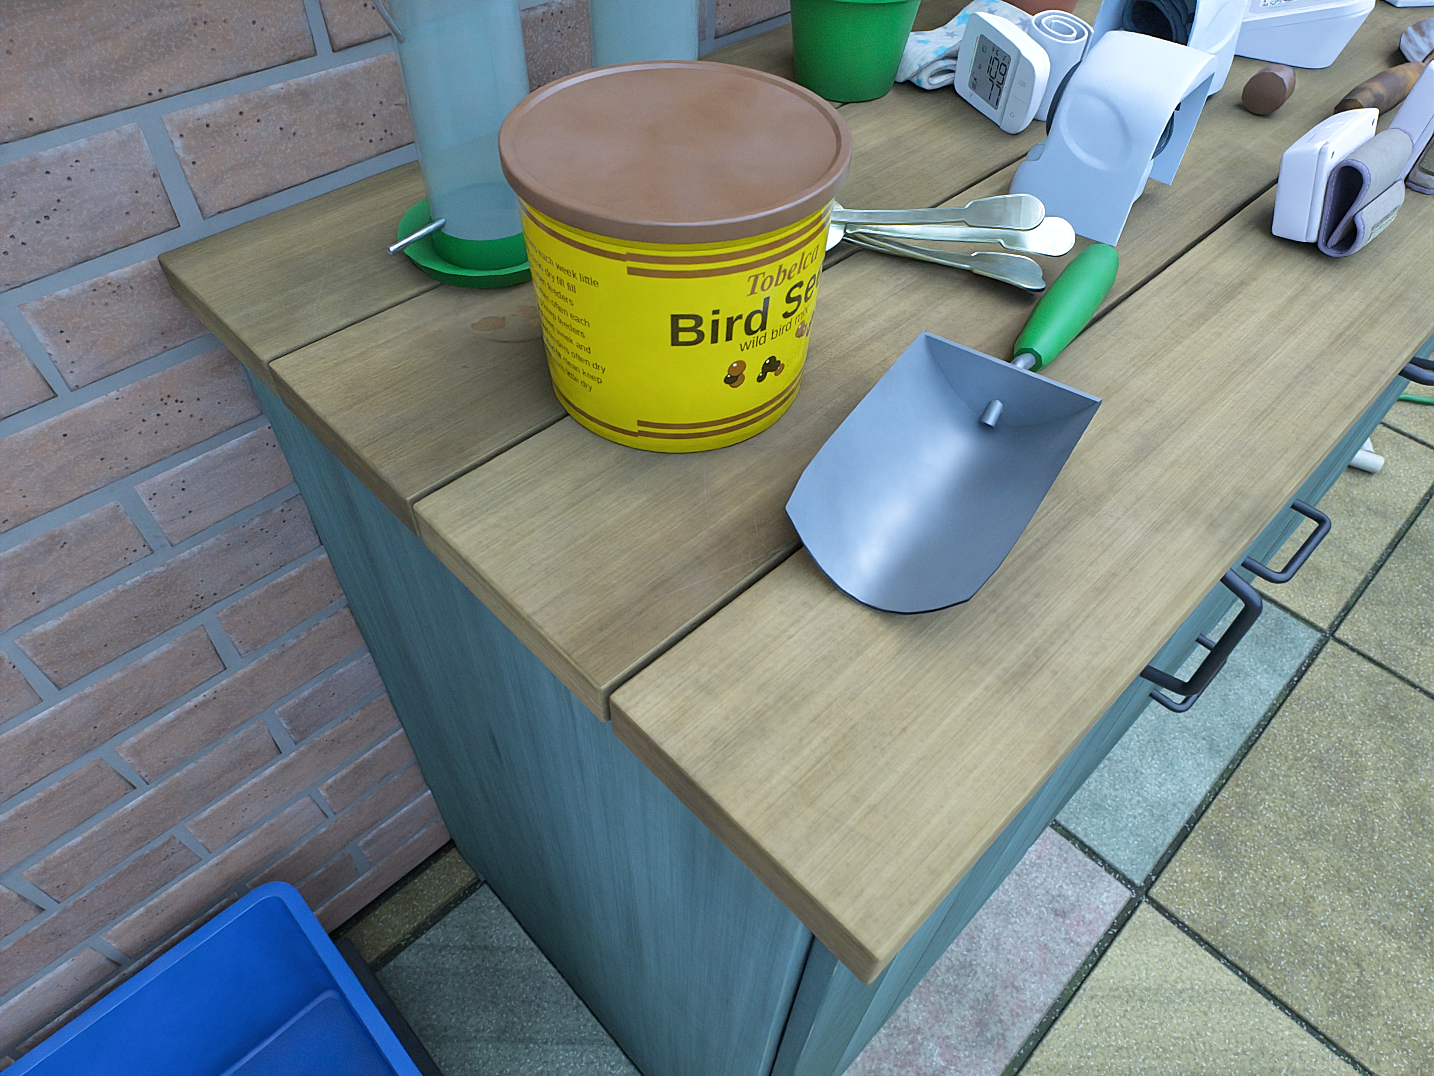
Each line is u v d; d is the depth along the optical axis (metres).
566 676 0.394
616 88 0.439
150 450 0.643
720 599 0.404
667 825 0.469
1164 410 0.491
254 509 0.733
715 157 0.396
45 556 0.633
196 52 0.529
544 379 0.497
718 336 0.407
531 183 0.374
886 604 0.395
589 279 0.391
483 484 0.444
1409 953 1.185
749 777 0.346
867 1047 1.100
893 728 0.361
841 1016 0.587
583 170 0.386
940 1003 1.134
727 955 0.514
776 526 0.430
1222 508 0.444
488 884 1.220
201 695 0.801
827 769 0.349
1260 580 1.590
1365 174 0.549
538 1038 1.098
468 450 0.459
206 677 0.791
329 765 0.977
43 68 0.484
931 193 0.638
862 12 0.669
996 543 0.387
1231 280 0.575
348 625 0.879
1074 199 0.595
